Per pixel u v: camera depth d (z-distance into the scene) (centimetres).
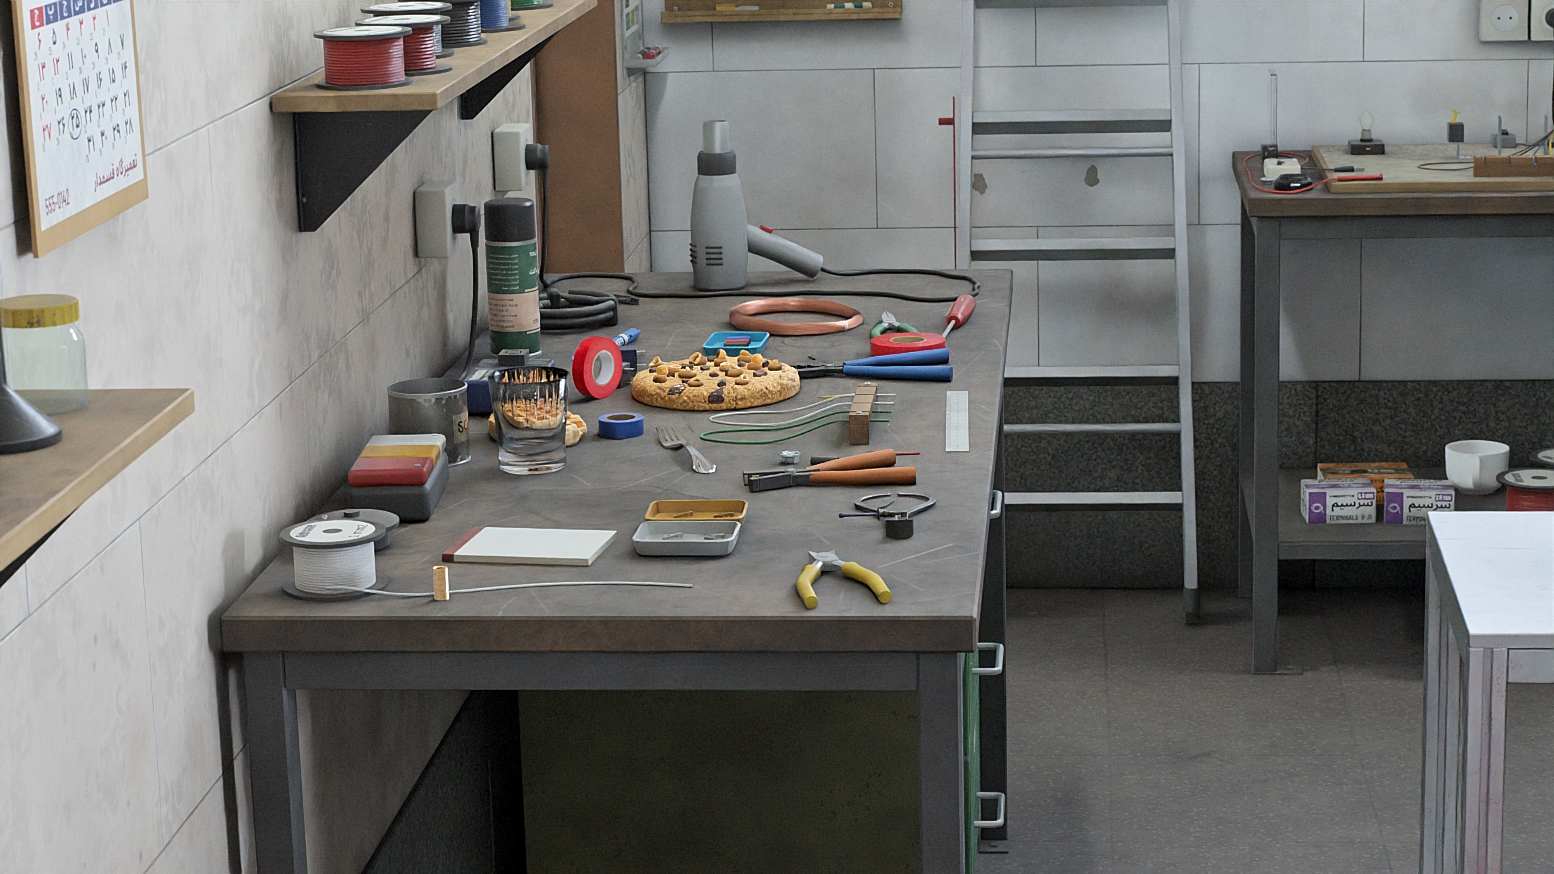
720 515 323.7
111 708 265.7
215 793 297.6
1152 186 593.6
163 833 280.7
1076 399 603.1
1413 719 528.2
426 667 295.5
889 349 399.5
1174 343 599.8
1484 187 533.9
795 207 600.5
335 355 347.3
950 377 386.7
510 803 447.8
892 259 601.0
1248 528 599.3
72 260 256.1
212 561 297.2
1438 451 599.0
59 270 252.7
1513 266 590.8
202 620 293.6
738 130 598.2
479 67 340.0
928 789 293.7
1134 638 578.1
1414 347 595.9
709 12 585.5
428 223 388.9
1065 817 486.9
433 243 389.4
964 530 317.9
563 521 325.8
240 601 299.5
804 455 351.4
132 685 271.7
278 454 322.1
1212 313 597.9
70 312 221.1
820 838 424.6
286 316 325.8
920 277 457.3
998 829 476.3
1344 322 596.0
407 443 337.7
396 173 379.0
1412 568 604.5
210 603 296.4
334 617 293.8
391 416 350.4
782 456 347.9
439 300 404.3
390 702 374.0
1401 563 604.5
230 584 303.5
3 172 239.5
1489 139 586.0
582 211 566.1
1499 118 559.1
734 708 421.6
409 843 380.1
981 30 589.9
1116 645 574.2
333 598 298.6
